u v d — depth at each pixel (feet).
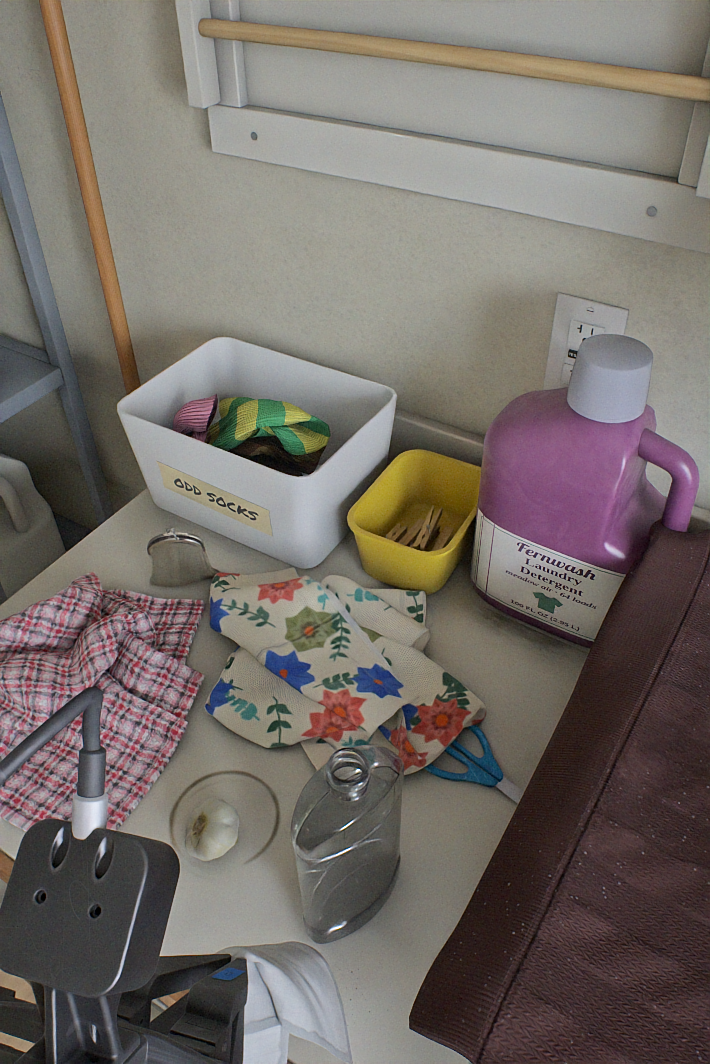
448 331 2.873
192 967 1.160
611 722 1.965
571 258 2.478
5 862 2.154
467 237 2.622
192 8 2.471
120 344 3.597
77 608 2.613
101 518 4.710
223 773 2.347
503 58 2.103
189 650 2.688
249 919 2.039
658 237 2.240
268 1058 1.449
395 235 2.759
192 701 2.504
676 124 2.088
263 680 2.550
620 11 2.003
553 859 1.713
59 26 2.779
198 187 3.088
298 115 2.634
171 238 3.320
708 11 1.905
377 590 2.837
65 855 0.855
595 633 2.595
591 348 2.214
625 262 2.397
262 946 1.440
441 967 1.628
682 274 2.328
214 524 3.061
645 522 2.461
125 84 2.982
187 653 2.668
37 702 2.346
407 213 2.685
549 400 2.394
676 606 2.238
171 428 3.217
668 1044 1.460
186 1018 1.032
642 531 2.435
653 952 1.581
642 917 1.632
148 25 2.780
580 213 2.316
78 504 5.071
